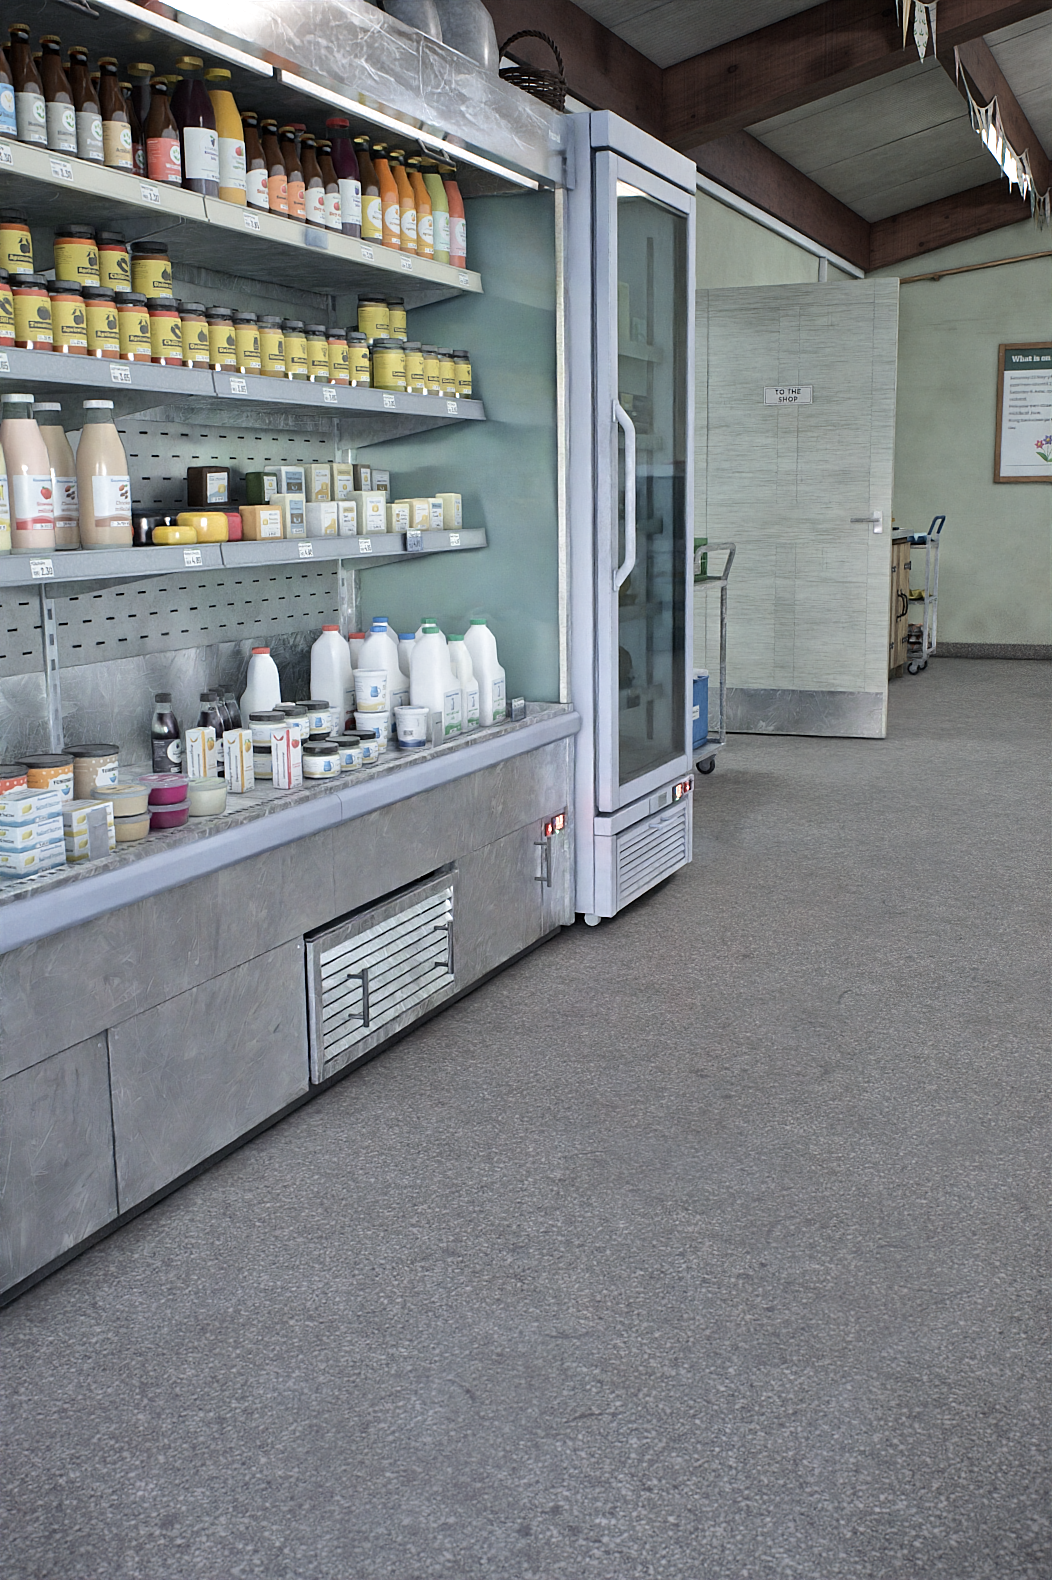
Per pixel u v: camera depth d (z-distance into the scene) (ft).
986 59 24.460
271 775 10.645
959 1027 11.238
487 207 12.859
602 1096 10.038
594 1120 9.655
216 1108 8.903
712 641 24.943
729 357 24.070
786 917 14.203
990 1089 10.070
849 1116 9.665
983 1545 5.723
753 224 27.258
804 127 26.346
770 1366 6.913
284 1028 9.521
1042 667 33.775
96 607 10.863
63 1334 7.256
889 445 23.453
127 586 11.158
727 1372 6.871
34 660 10.324
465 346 13.303
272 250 10.897
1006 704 28.051
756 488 24.274
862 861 16.311
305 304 13.068
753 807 19.180
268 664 11.747
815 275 31.473
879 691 24.141
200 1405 6.673
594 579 13.277
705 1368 6.904
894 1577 5.561
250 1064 9.199
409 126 10.561
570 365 12.976
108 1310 7.466
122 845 8.689
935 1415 6.531
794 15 21.107
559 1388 6.765
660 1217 8.350
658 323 13.914
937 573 33.165
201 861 8.446
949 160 31.000
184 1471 6.221
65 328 8.498
